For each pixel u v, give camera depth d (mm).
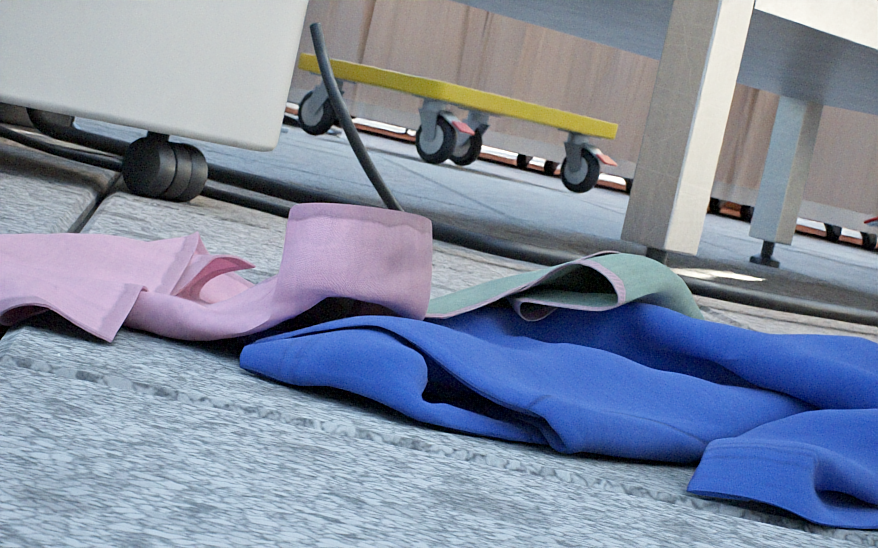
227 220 1410
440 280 1292
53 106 1352
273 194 1687
